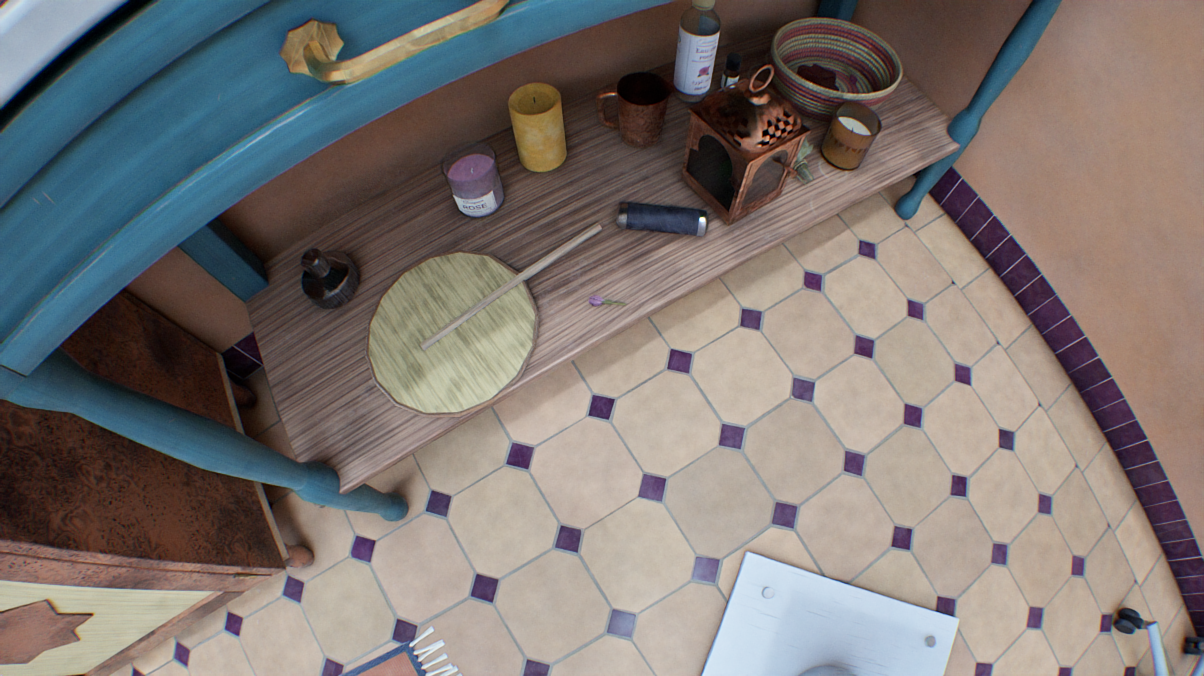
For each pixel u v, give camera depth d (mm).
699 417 859
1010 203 828
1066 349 857
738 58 711
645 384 876
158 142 147
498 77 674
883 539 794
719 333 904
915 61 836
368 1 157
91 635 455
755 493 821
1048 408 860
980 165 846
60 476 325
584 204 700
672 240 682
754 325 908
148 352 558
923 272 945
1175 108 437
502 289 649
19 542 250
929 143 750
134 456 449
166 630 575
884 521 802
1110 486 806
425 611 766
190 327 698
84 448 373
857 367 884
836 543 794
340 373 629
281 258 684
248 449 416
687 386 875
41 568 288
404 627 757
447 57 194
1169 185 508
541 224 691
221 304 708
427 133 693
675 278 664
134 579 409
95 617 428
